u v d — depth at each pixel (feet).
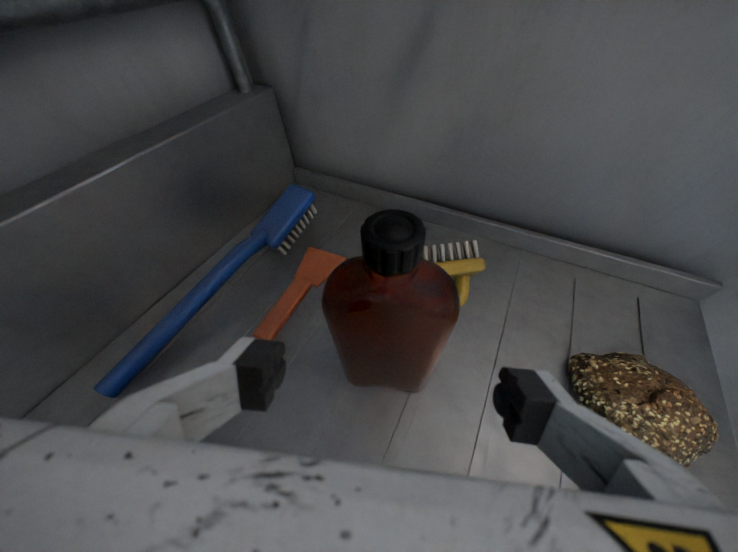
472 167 1.237
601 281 1.202
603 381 0.846
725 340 1.285
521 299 1.156
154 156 1.002
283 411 0.910
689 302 1.124
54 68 0.842
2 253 0.759
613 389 0.823
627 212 1.083
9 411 0.891
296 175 1.695
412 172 1.399
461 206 1.412
